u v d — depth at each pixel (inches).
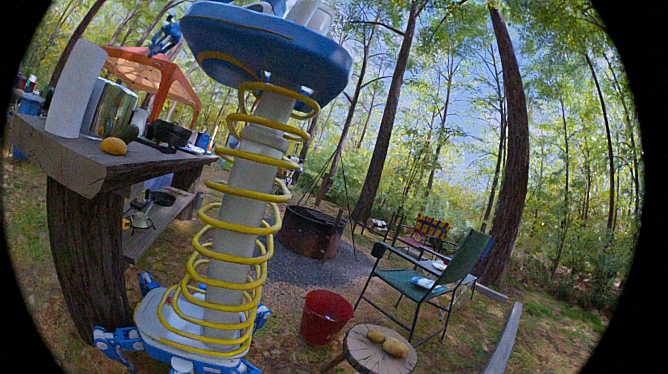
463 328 41.51
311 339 30.77
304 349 29.06
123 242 20.13
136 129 13.04
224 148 13.06
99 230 10.96
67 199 6.83
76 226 7.79
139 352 11.29
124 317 13.21
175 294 14.59
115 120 13.16
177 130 29.02
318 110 16.33
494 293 68.23
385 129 238.86
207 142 58.23
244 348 15.61
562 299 45.68
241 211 15.23
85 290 7.45
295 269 65.67
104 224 11.88
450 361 26.44
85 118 9.14
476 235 28.61
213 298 14.78
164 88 94.71
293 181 575.38
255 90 19.15
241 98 15.72
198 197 84.08
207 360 12.24
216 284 12.97
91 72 6.65
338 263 84.55
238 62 13.57
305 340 31.43
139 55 78.55
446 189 1445.97
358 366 15.94
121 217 15.36
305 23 12.27
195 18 8.53
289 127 14.09
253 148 15.17
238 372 13.05
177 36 16.32
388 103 242.92
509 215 91.85
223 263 14.97
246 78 15.74
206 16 8.71
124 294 14.79
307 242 81.01
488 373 15.75
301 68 12.68
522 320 38.94
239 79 16.21
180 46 400.77
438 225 108.58
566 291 45.28
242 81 16.56
